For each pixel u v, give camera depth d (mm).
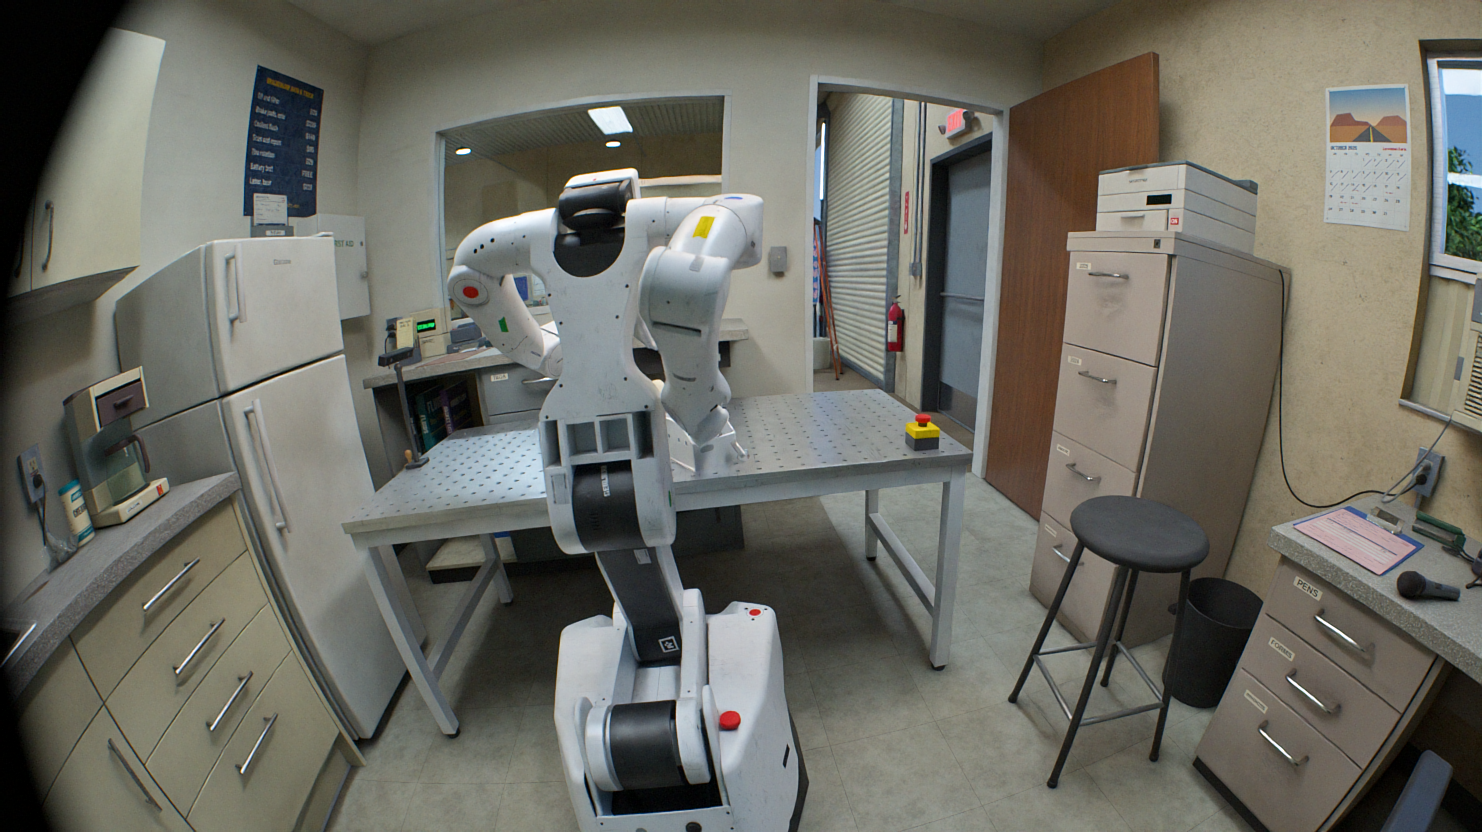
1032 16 1917
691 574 2026
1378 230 989
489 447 1270
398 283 1627
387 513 844
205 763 309
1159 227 1220
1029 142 2169
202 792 271
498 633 1539
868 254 5381
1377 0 661
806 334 2459
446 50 1267
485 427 1468
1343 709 740
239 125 493
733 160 2026
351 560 1012
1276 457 1498
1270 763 901
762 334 2394
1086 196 1890
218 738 371
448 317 1714
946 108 3364
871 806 1119
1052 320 2265
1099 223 1455
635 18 1575
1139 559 956
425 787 902
